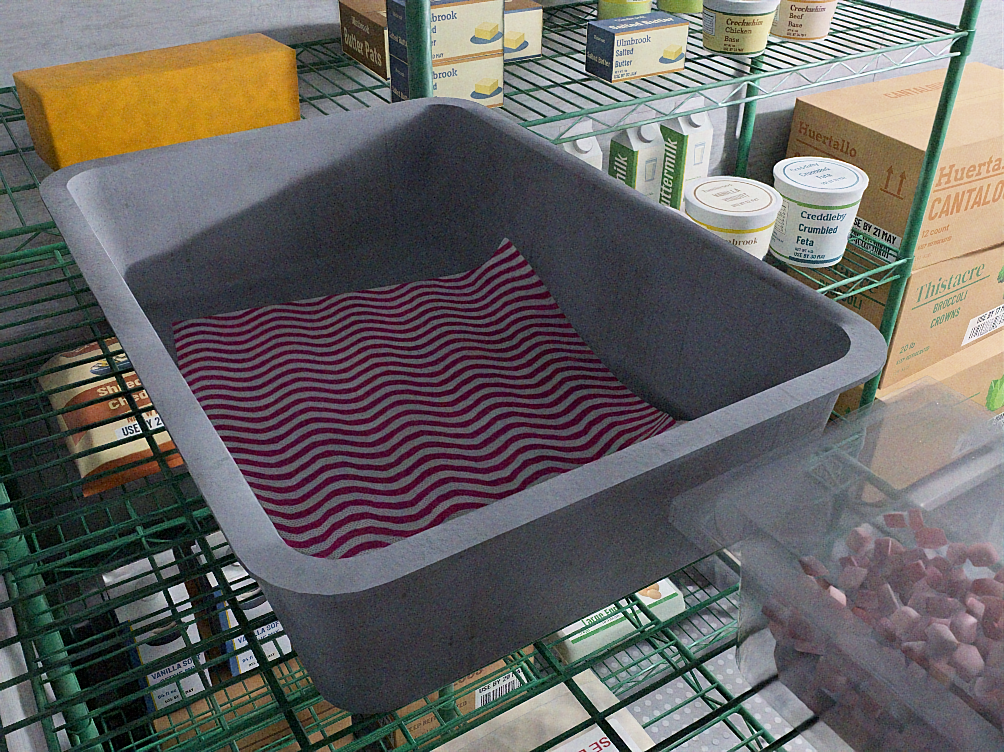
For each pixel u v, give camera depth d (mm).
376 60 1273
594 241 704
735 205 1556
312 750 446
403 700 457
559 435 633
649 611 909
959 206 1849
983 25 2280
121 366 1257
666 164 1779
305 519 564
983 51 2330
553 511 405
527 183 763
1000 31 2328
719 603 2325
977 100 1971
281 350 714
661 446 442
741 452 496
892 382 2048
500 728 770
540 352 715
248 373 689
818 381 486
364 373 690
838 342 533
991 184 1865
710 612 2301
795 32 1428
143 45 1311
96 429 1164
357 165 816
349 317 754
